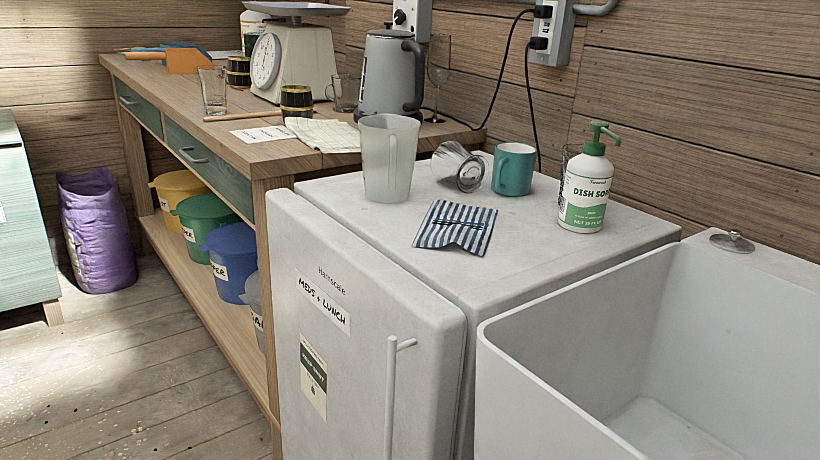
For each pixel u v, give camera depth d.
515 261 0.837
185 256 2.154
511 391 0.609
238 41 2.526
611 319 0.850
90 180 2.321
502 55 1.319
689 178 1.017
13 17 2.015
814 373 0.788
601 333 0.845
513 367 0.594
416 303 0.723
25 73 2.097
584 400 0.882
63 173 2.246
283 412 1.278
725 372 0.891
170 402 1.701
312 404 1.105
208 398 1.725
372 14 1.714
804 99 0.844
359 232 0.923
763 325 0.833
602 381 0.900
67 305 2.151
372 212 0.983
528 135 1.308
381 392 0.844
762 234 0.936
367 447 0.932
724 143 0.953
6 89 2.081
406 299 0.734
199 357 1.904
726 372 0.890
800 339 0.796
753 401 0.863
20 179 1.781
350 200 1.030
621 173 1.129
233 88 1.708
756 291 0.833
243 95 1.620
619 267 0.815
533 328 0.726
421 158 1.425
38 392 1.712
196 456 1.519
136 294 2.248
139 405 1.683
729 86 0.927
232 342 1.673
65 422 1.606
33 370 1.802
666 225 0.997
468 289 0.754
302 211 0.981
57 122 2.219
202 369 1.848
